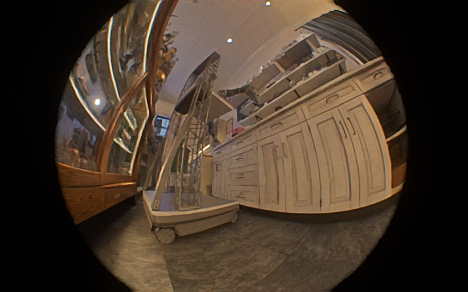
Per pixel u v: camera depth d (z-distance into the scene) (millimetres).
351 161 275
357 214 154
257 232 442
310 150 516
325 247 128
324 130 451
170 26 988
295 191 539
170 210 330
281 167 675
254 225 550
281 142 721
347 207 216
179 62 2221
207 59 1078
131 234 176
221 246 309
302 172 534
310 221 407
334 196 315
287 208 537
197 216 402
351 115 289
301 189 506
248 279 104
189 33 1375
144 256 102
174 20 850
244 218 705
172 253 190
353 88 241
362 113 216
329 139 417
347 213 220
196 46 1814
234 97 2021
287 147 669
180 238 320
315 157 479
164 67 698
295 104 636
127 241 118
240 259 214
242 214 815
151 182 1438
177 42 1549
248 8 762
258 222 596
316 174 449
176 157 2032
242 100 2191
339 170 332
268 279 90
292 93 1029
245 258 219
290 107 676
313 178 458
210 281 93
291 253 190
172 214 310
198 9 719
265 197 722
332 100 400
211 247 294
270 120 856
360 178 203
